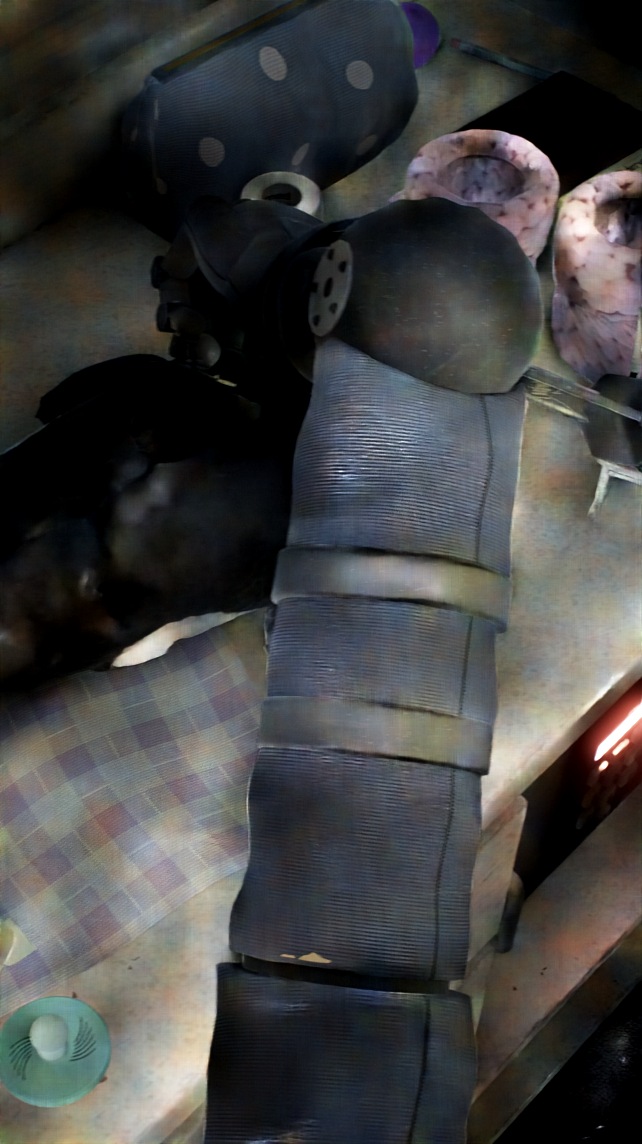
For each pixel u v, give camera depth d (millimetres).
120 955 750
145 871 775
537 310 550
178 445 793
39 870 774
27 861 777
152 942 754
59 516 788
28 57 977
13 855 778
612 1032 1646
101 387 914
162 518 791
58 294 1008
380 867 503
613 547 900
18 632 779
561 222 918
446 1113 502
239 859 780
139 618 796
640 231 952
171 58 1044
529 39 1176
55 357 976
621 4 1456
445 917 512
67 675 818
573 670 850
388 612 513
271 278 605
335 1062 490
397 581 515
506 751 820
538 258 1038
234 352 729
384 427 524
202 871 775
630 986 1554
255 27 986
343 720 509
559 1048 1515
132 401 763
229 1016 510
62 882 771
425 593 513
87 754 812
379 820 505
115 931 756
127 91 1032
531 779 836
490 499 530
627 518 912
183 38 1043
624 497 921
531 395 623
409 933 502
